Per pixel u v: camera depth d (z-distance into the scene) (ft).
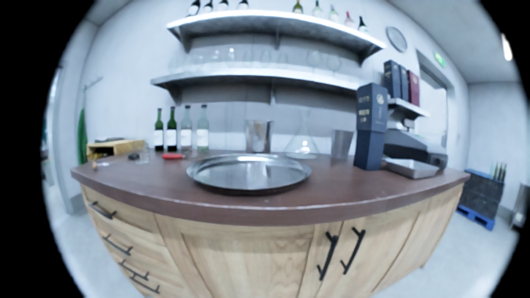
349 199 0.847
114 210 0.680
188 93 2.396
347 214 0.807
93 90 1.426
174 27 1.537
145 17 1.466
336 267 1.101
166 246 0.822
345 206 0.791
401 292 1.631
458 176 1.281
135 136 2.281
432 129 8.696
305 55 2.612
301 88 2.742
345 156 2.373
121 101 1.980
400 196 0.875
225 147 2.734
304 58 2.623
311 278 1.084
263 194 0.866
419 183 1.106
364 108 1.599
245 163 1.638
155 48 1.935
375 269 1.321
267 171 1.380
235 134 2.720
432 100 8.239
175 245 0.818
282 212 0.734
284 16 1.743
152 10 1.460
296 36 2.486
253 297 1.092
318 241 0.981
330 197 0.878
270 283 1.059
